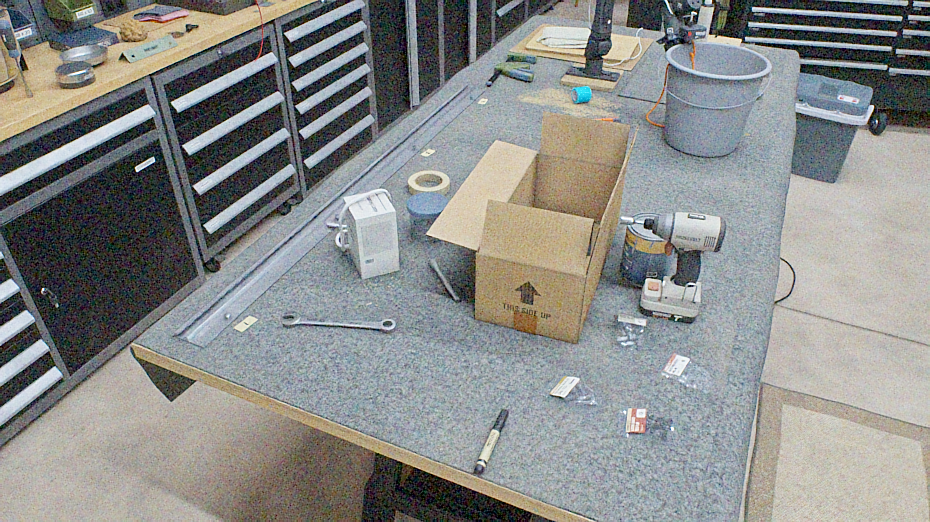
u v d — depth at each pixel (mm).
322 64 3107
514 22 5146
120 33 2397
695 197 1812
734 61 2023
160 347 1347
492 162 1577
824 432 2162
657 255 1445
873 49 3626
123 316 2418
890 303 2692
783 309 2665
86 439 2150
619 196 1554
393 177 1900
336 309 1442
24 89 2051
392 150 2026
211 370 1296
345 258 1590
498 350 1341
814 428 2175
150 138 2324
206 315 1421
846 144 3325
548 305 1320
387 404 1228
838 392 2308
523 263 1285
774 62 2646
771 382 2349
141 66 2199
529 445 1153
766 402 2267
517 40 2844
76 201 2122
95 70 2174
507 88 2420
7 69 2006
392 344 1355
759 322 1411
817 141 3385
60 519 1916
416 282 1516
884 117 3847
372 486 1757
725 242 1641
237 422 2210
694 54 2031
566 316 1320
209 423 2206
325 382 1272
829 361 2430
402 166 1952
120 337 2428
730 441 1155
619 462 1124
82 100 2035
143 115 2246
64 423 2202
